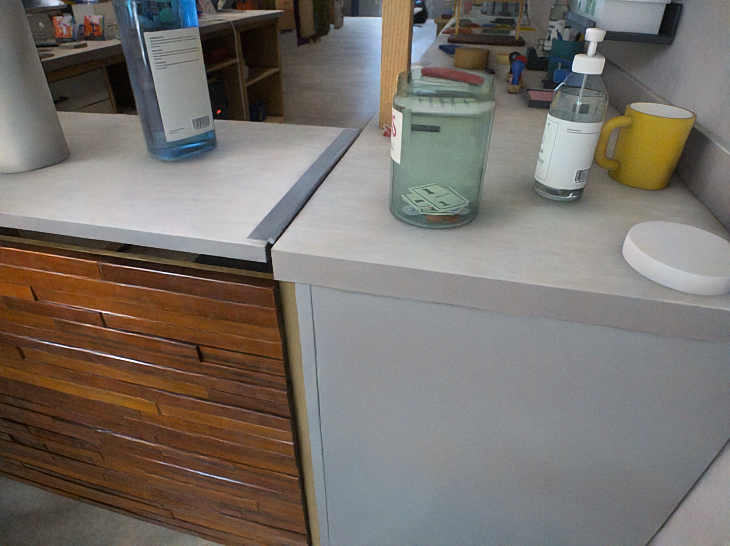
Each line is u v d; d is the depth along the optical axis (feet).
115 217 1.675
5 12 1.783
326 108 14.451
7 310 2.218
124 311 1.986
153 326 2.000
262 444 2.290
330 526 2.470
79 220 1.656
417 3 38.336
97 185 1.927
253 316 1.797
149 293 1.865
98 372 2.319
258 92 11.929
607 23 2.450
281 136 2.480
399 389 1.731
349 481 2.169
